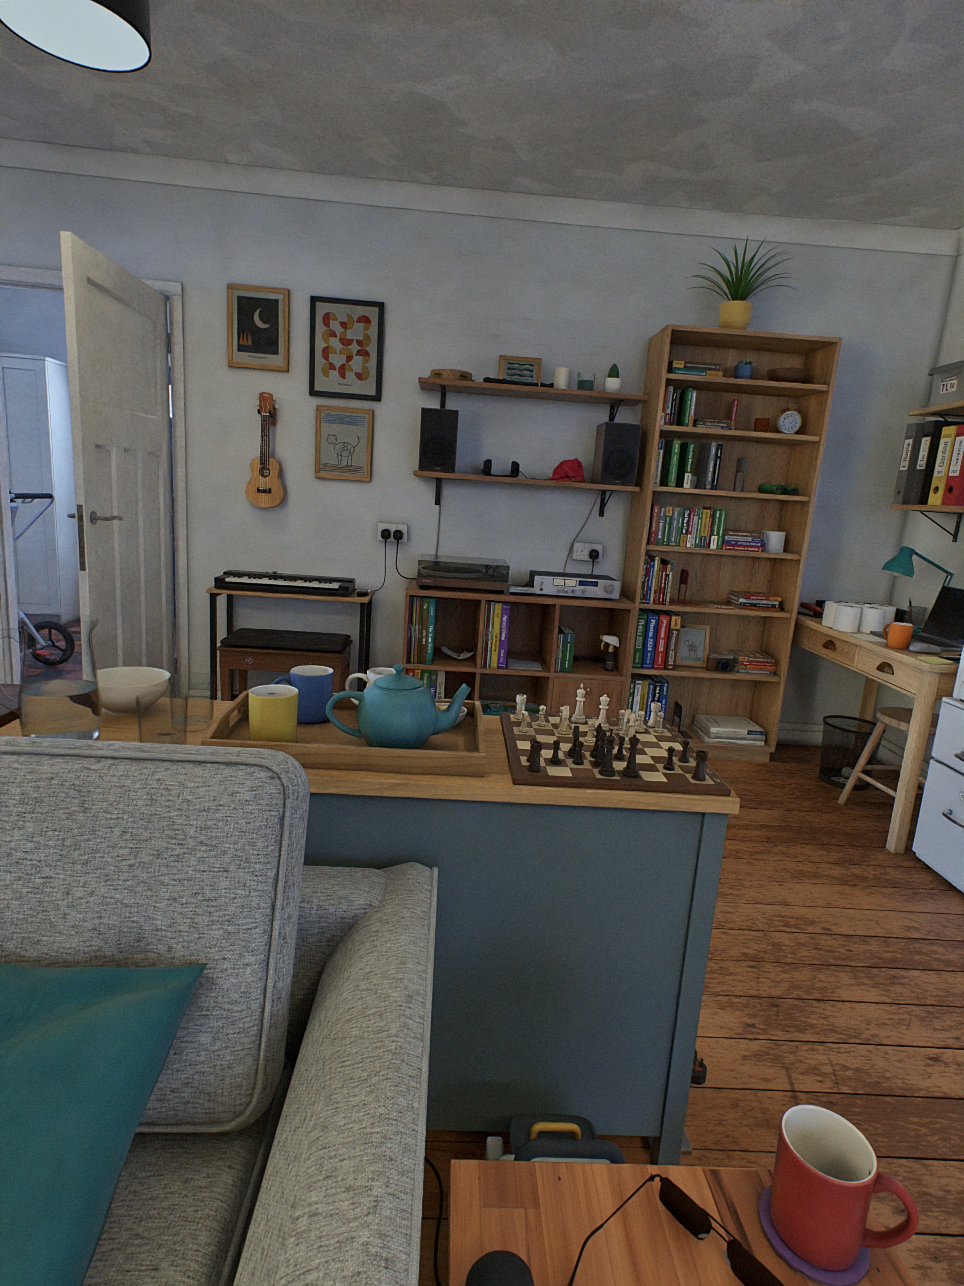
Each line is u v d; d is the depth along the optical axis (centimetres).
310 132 281.9
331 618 365.4
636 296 339.8
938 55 211.9
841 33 204.7
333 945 102.4
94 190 322.2
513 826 118.0
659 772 122.2
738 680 376.6
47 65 251.5
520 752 126.8
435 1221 122.7
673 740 139.5
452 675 371.0
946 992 192.6
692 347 341.7
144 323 312.8
